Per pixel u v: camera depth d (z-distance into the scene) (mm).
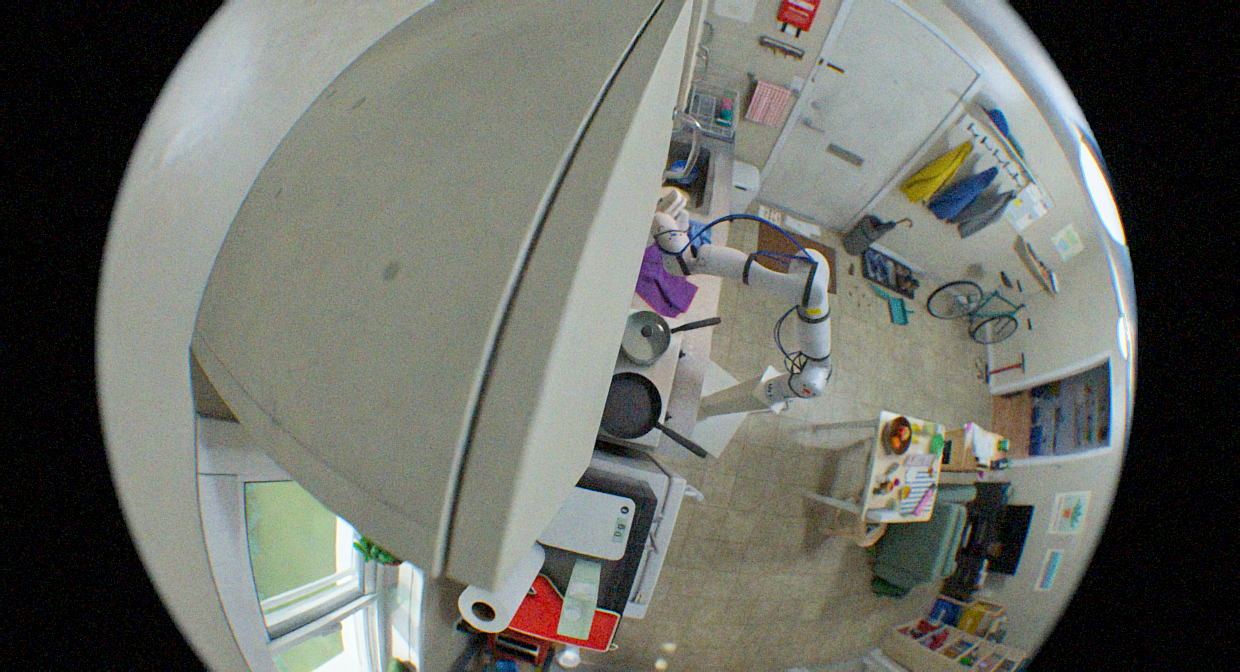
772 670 1522
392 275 98
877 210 1958
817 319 672
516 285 102
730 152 1482
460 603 365
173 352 72
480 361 90
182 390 83
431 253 99
